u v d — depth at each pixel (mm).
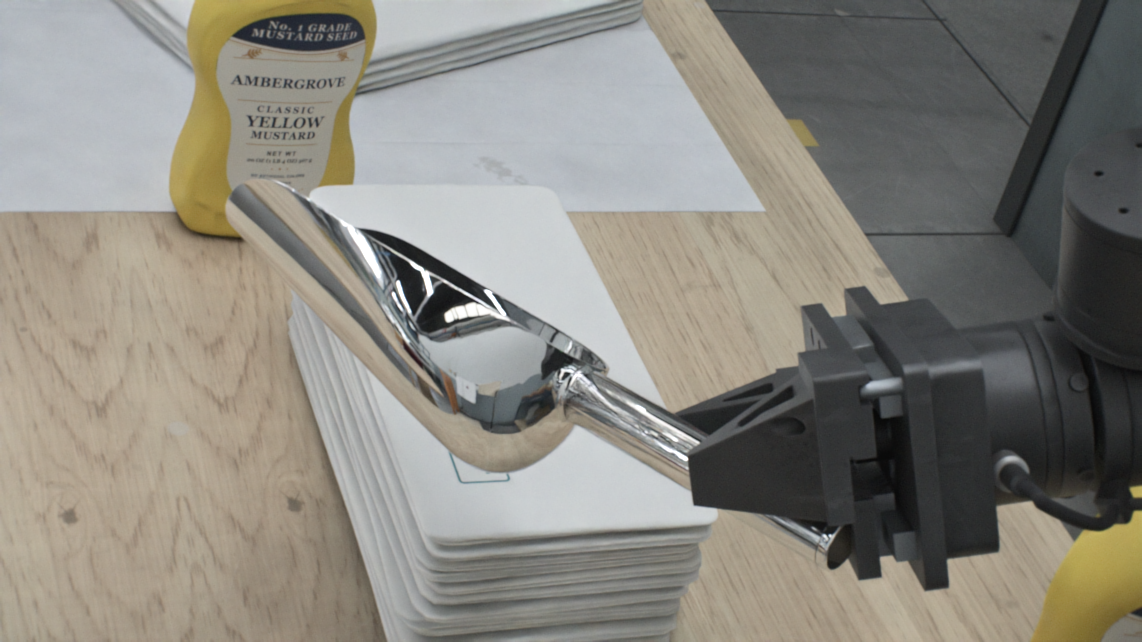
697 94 1267
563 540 790
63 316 958
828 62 3026
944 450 579
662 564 819
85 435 893
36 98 1105
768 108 1271
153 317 971
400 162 1129
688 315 1067
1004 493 604
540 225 956
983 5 3311
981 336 608
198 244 1027
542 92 1227
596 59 1276
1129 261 557
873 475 618
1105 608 754
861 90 2975
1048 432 593
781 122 1260
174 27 1163
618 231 1119
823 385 564
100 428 899
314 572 854
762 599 899
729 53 1321
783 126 1256
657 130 1219
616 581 815
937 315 626
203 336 967
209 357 956
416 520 785
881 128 2892
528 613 803
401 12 1215
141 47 1172
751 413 593
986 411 577
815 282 1119
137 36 1181
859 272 1137
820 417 566
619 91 1248
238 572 845
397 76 1197
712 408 639
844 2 3210
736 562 915
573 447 825
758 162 1214
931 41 3160
